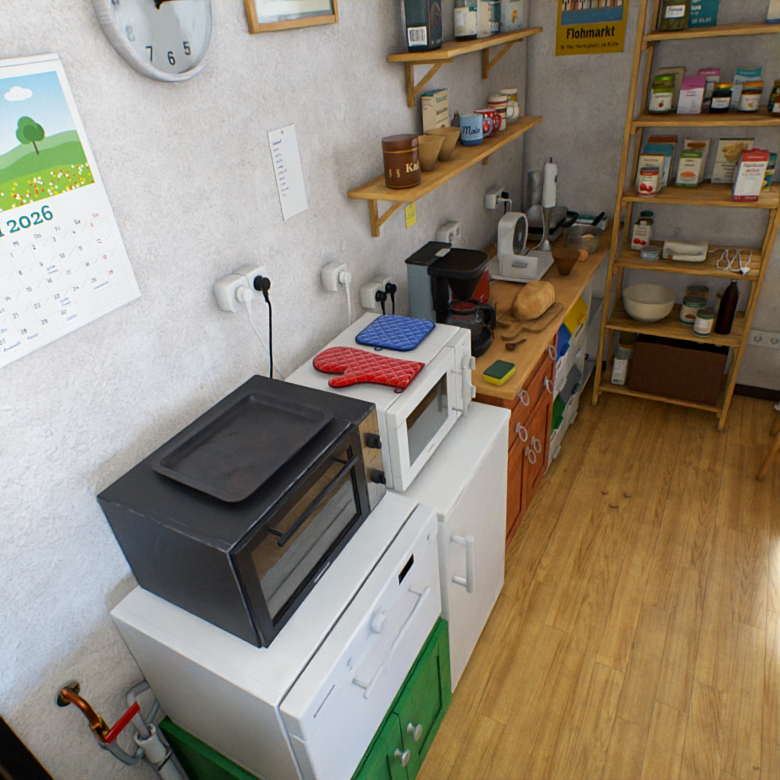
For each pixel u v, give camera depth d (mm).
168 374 1283
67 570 1161
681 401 2916
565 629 2072
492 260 2600
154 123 1128
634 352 2921
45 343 1018
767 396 3050
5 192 913
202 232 1285
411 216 2100
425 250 1915
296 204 1538
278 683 1044
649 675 1908
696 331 2723
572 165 2941
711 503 2499
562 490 2646
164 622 1175
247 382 1377
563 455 2843
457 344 1607
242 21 1263
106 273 1092
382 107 1800
